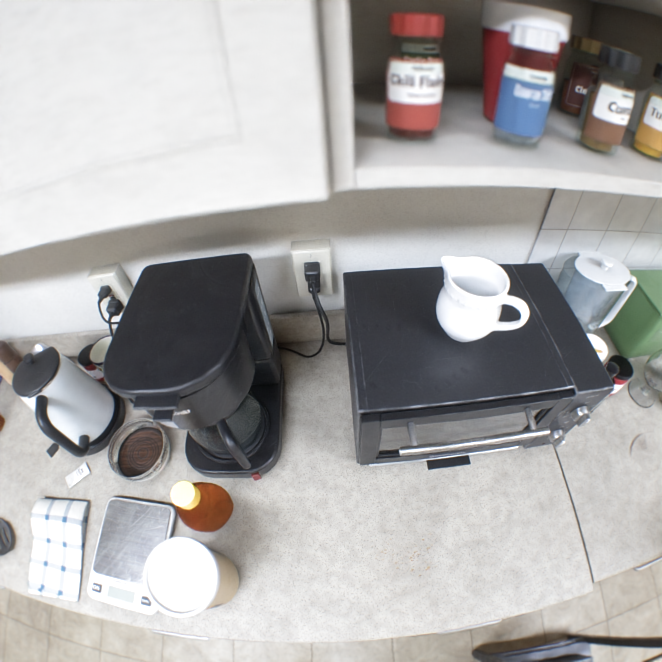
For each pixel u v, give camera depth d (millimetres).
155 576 406
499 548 511
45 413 513
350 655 1015
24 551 514
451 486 594
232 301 466
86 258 638
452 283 443
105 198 213
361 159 244
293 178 216
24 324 777
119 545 528
